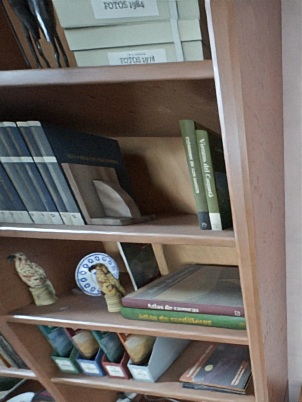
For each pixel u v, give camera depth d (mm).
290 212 789
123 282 891
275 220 642
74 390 869
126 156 765
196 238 455
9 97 415
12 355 779
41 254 740
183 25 335
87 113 500
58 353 782
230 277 759
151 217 635
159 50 355
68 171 498
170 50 353
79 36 361
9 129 462
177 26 336
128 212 573
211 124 571
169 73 333
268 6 451
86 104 445
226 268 844
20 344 700
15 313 664
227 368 790
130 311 621
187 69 328
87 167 532
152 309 615
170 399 1075
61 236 495
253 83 393
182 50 351
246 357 842
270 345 683
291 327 1033
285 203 777
